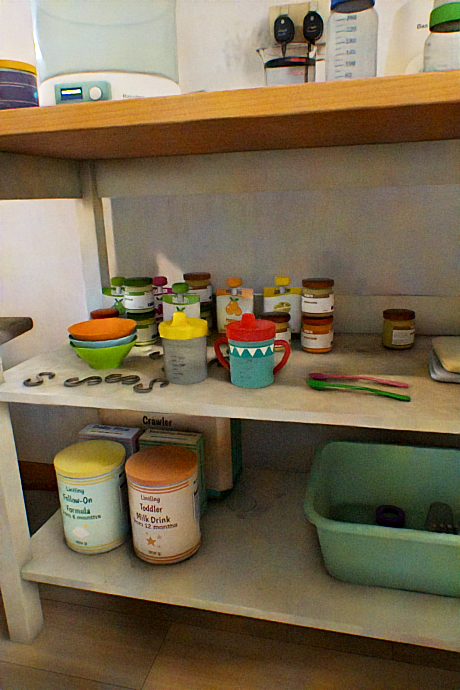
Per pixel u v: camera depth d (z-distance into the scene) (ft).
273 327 2.569
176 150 3.158
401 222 3.454
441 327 3.416
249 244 3.744
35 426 4.667
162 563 3.023
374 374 2.747
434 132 2.678
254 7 3.320
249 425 4.139
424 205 3.391
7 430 2.869
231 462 3.561
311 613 2.639
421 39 2.508
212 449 3.489
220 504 3.604
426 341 3.311
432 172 3.157
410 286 3.550
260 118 1.977
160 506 2.918
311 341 3.117
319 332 3.089
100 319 3.202
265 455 4.177
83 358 2.968
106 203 3.926
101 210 3.794
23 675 2.954
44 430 4.655
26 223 4.137
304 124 2.191
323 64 3.312
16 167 2.975
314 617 2.613
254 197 3.645
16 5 3.687
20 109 2.172
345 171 3.276
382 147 3.187
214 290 3.903
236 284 3.417
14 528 2.957
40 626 3.236
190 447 3.302
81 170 3.627
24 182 3.049
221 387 2.639
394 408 2.308
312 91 1.880
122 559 3.087
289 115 1.932
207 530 3.327
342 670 2.914
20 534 3.012
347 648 3.054
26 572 3.014
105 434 3.452
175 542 3.000
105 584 2.892
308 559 3.030
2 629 3.280
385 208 3.454
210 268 3.864
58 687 2.873
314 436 4.027
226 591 2.807
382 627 2.539
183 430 3.507
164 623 3.281
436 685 2.806
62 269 4.170
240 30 3.377
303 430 4.036
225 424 3.465
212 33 3.423
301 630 3.191
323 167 3.301
